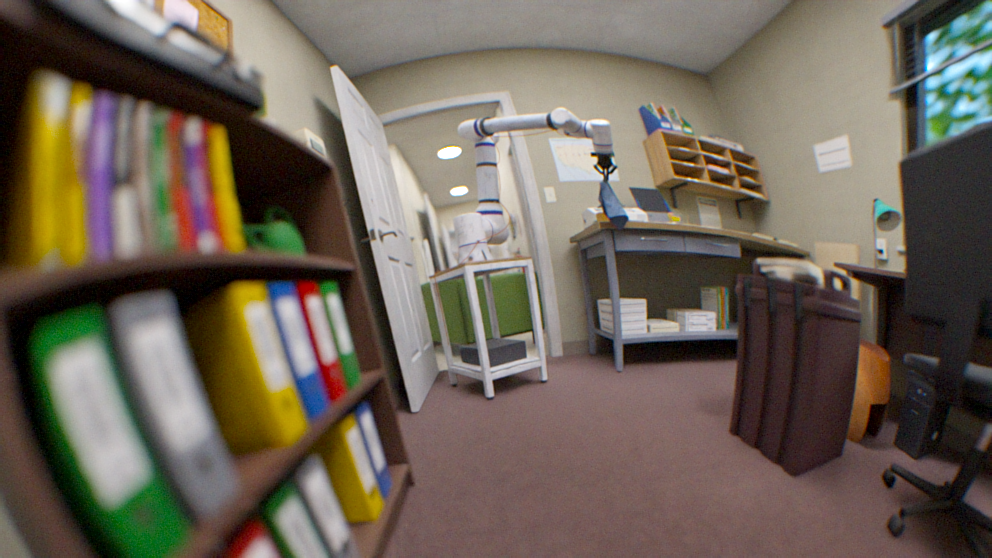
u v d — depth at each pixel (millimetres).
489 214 1519
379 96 1477
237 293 386
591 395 1487
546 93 1324
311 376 578
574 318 2182
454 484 1043
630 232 1339
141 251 210
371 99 1494
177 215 262
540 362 1721
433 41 1030
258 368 437
